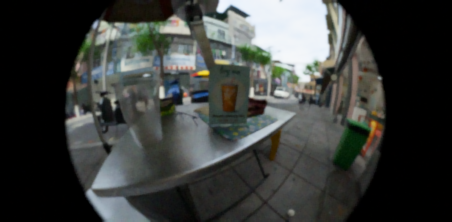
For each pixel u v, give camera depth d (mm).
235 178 567
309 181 394
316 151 705
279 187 441
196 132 188
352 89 830
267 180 519
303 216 173
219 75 182
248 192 428
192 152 124
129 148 98
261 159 756
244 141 159
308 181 398
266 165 673
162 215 218
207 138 167
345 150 326
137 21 413
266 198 378
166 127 201
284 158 726
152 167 80
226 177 577
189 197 387
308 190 327
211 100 197
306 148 807
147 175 66
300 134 1173
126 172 55
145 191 53
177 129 196
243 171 632
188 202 354
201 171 96
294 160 670
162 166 87
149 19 530
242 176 583
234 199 400
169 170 84
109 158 57
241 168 665
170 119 261
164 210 253
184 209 299
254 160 751
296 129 1370
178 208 295
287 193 372
